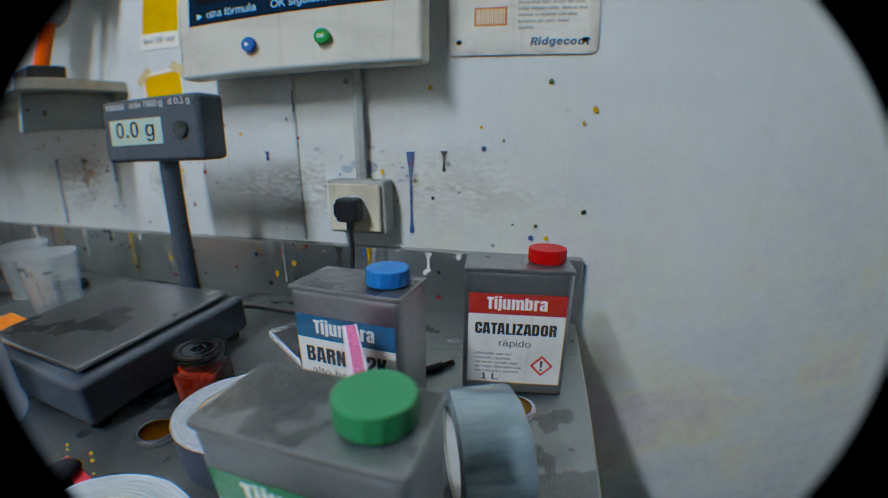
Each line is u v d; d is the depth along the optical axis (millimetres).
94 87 645
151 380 422
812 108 480
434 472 192
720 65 495
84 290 746
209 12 554
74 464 293
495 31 545
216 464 181
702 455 673
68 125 645
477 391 299
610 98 541
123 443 349
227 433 170
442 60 576
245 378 213
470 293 420
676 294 601
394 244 683
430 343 570
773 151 510
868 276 520
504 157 599
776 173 517
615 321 636
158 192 768
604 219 593
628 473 719
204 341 440
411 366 367
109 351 385
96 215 832
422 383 402
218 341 440
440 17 558
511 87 567
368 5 505
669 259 588
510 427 265
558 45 533
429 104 600
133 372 398
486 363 444
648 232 584
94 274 845
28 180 865
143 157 528
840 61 448
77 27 702
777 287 561
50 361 358
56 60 739
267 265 733
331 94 629
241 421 178
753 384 613
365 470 153
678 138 536
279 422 179
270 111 661
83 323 443
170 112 496
